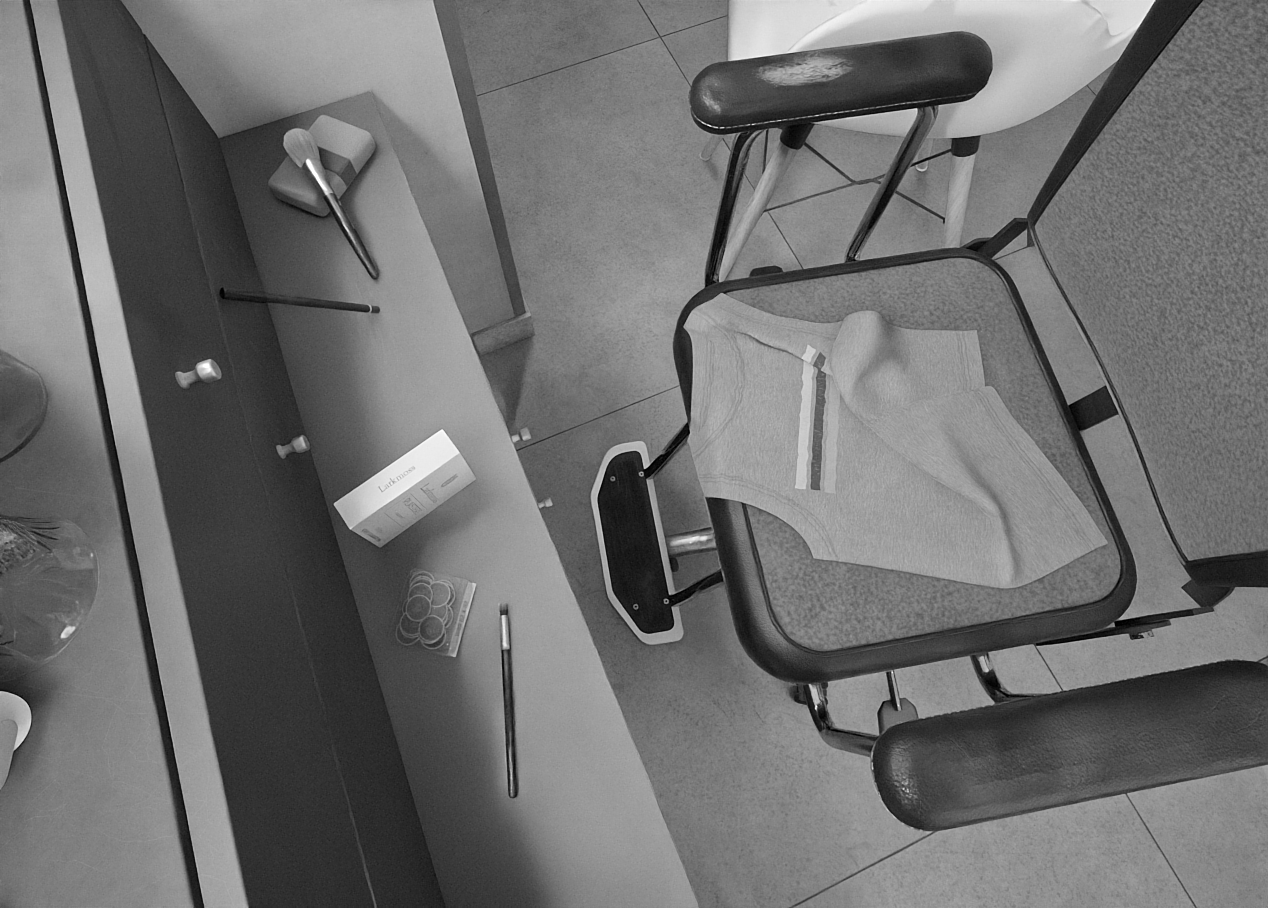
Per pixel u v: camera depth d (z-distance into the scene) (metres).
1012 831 1.084
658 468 1.042
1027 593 0.698
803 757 1.120
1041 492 0.730
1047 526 0.718
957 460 0.729
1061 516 0.721
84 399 0.354
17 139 0.412
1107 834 1.082
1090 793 0.435
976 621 0.691
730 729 1.135
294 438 0.534
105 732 0.300
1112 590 0.701
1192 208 0.600
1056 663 1.171
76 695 0.305
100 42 0.505
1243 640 1.183
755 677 1.163
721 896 1.054
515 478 0.612
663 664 1.170
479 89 1.611
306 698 0.409
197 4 0.626
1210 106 0.560
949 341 0.792
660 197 1.504
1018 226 0.841
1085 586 0.701
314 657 0.444
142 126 0.522
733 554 0.728
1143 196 0.634
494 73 1.628
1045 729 0.444
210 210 0.607
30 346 0.364
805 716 1.142
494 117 1.582
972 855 1.073
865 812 1.093
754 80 0.634
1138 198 0.638
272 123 0.751
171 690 0.308
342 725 0.445
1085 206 0.689
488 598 0.576
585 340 1.383
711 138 1.467
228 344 0.517
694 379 0.793
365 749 0.467
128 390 0.359
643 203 1.499
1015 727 0.446
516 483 0.611
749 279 0.836
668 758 1.120
